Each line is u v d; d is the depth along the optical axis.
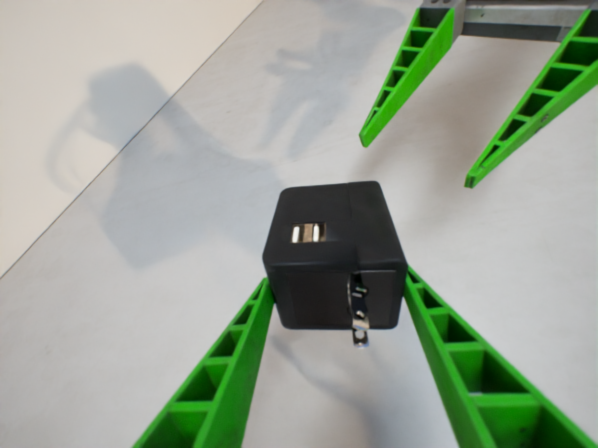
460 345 0.070
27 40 0.371
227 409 0.072
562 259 0.212
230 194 0.361
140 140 0.512
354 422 0.195
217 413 0.067
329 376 0.214
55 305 0.343
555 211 0.232
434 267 0.236
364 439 0.188
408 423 0.186
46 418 0.264
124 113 0.501
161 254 0.338
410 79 0.157
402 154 0.313
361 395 0.202
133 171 0.461
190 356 0.256
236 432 0.075
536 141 0.273
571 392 0.171
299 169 0.349
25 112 0.386
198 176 0.401
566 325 0.190
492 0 0.151
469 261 0.230
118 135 0.501
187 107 0.530
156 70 0.533
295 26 0.588
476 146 0.290
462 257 0.234
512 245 0.227
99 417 0.250
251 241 0.309
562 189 0.240
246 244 0.308
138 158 0.479
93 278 0.350
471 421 0.053
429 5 0.161
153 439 0.066
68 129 0.434
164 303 0.297
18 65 0.369
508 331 0.197
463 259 0.233
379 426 0.189
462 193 0.266
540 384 0.177
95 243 0.387
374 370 0.208
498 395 0.057
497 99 0.317
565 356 0.181
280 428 0.205
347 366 0.215
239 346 0.087
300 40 0.545
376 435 0.187
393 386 0.199
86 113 0.450
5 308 0.367
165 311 0.291
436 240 0.248
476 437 0.052
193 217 0.357
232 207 0.346
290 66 0.500
